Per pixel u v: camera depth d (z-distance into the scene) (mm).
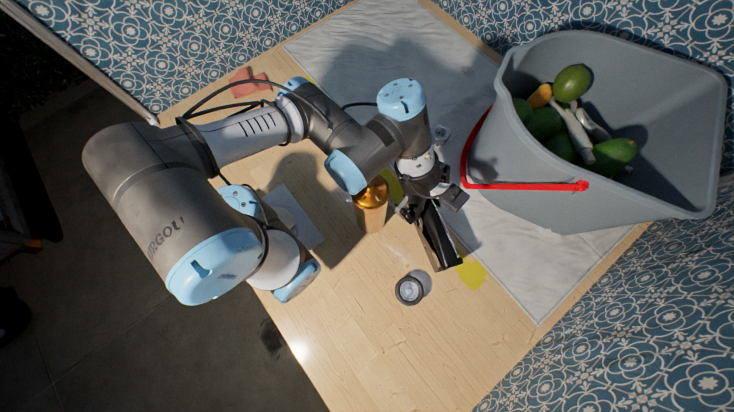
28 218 1586
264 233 307
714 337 318
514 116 436
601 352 422
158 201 211
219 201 237
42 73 1681
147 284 1451
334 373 558
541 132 545
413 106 336
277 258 352
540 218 604
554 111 549
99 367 1329
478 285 606
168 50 666
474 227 647
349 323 588
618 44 484
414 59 812
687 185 424
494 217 654
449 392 543
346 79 794
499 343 569
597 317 498
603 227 519
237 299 1417
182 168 239
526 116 510
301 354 571
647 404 309
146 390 1294
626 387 345
